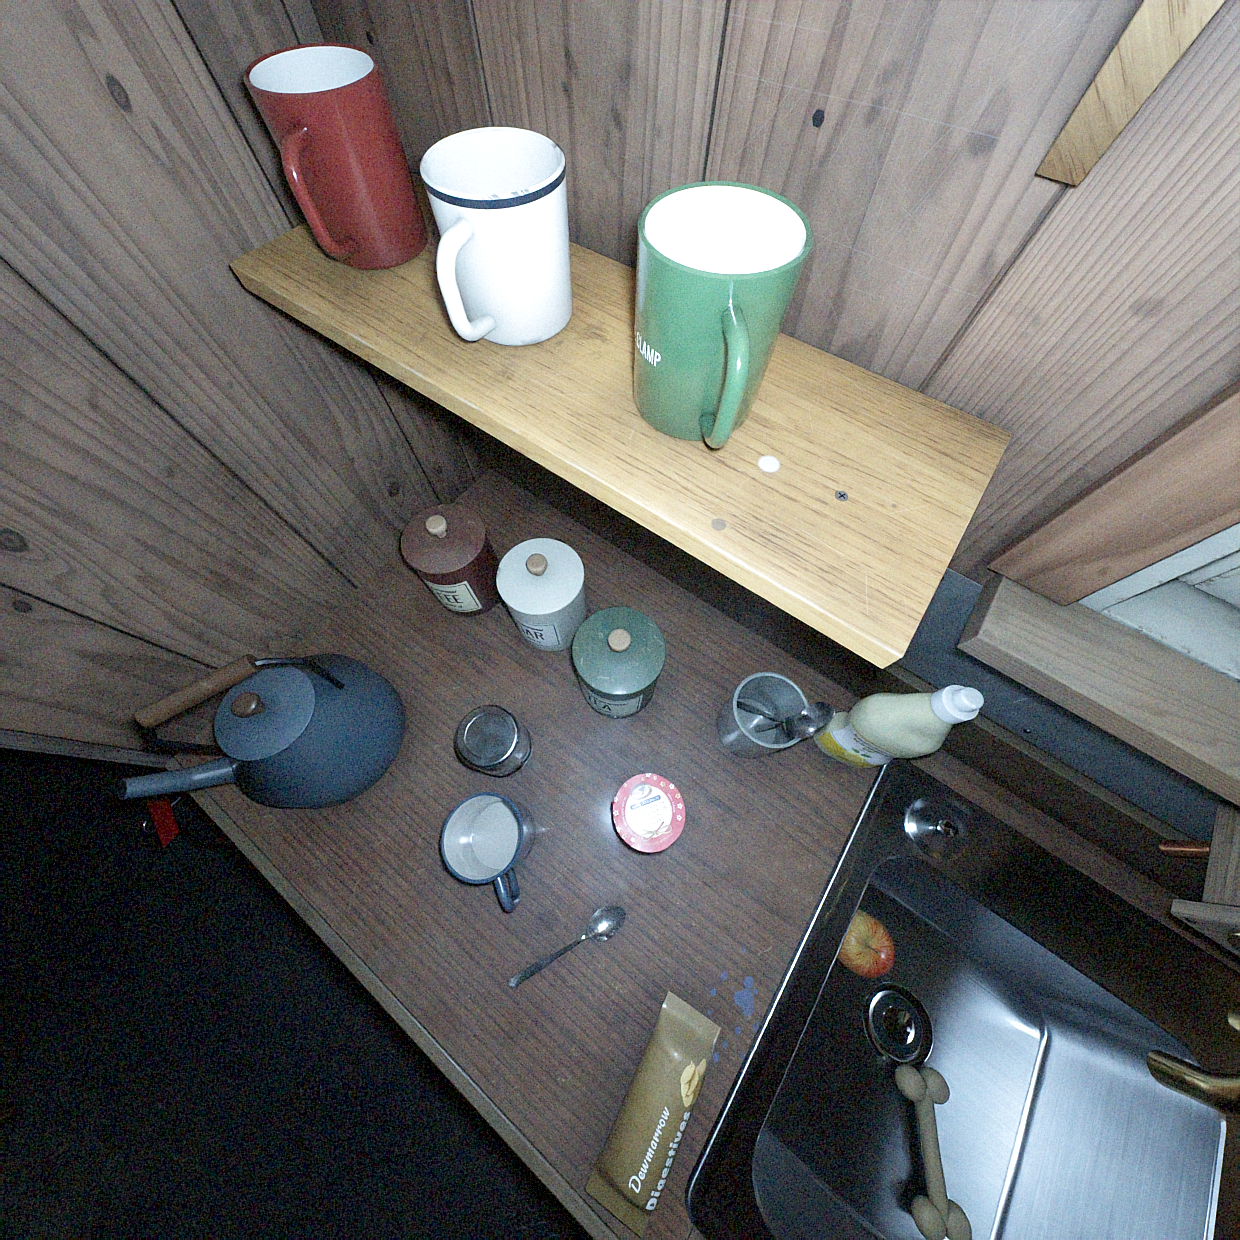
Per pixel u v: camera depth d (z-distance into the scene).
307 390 0.503
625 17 0.247
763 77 0.233
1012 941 0.516
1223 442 0.220
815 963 0.470
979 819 0.527
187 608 0.526
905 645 0.221
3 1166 1.044
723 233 0.238
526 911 0.490
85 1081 1.106
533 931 0.482
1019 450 0.287
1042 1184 0.501
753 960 0.473
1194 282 0.200
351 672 0.518
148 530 0.453
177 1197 1.025
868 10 0.198
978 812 0.529
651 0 0.236
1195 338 0.211
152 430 0.414
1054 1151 0.509
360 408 0.565
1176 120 0.174
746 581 0.249
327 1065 1.120
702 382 0.235
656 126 0.276
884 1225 0.511
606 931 0.479
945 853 0.506
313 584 0.651
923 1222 0.493
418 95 0.353
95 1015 1.158
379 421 0.596
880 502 0.257
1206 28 0.158
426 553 0.527
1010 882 0.501
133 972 1.196
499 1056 0.440
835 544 0.245
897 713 0.418
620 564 0.672
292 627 0.663
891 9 0.194
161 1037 1.141
